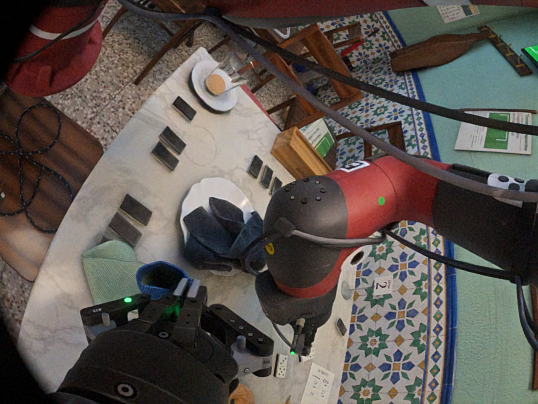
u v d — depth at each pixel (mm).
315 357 595
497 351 659
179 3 888
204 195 466
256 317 497
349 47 2125
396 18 1953
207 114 524
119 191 350
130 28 1152
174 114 459
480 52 1544
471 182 135
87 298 271
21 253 362
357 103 2034
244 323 170
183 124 472
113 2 1047
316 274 292
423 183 304
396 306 1003
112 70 1056
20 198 383
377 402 794
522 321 149
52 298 229
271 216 285
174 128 454
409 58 1827
